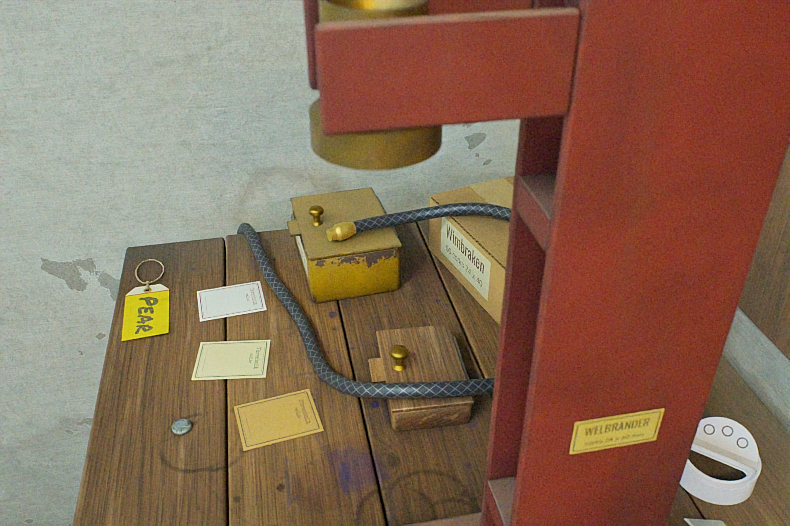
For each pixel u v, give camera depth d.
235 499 0.589
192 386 0.699
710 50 0.271
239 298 0.815
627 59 0.267
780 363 0.667
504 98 0.266
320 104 0.255
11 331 1.209
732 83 0.281
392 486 0.599
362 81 0.252
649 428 0.387
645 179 0.298
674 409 0.383
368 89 0.254
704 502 0.582
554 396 0.359
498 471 0.456
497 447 0.443
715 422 0.606
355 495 0.592
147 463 0.621
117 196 1.113
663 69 0.272
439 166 1.192
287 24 1.022
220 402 0.681
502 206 0.789
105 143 1.064
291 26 1.025
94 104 1.030
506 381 0.413
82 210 1.115
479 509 0.580
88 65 1.000
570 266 0.316
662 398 0.376
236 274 0.856
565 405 0.364
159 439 0.644
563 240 0.307
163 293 0.824
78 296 1.196
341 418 0.663
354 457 0.625
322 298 0.804
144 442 0.641
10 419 1.308
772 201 0.599
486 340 0.753
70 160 1.068
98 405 0.679
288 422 0.658
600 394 0.365
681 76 0.275
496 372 0.411
